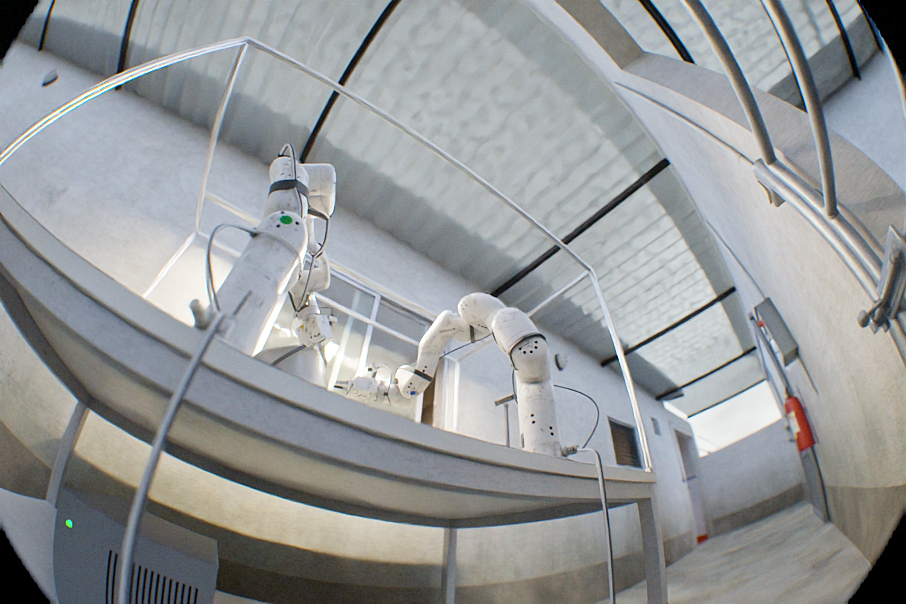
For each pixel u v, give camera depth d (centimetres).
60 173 88.2
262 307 42.4
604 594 167.4
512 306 313.9
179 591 21.3
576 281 153.1
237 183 182.4
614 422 327.6
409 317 226.6
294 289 93.0
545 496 51.2
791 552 81.6
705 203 162.0
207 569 26.5
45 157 79.1
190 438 66.5
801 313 82.3
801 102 153.9
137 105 146.1
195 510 82.3
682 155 133.6
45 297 17.8
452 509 101.3
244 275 42.0
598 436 284.3
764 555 111.4
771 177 46.1
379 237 246.0
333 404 37.7
